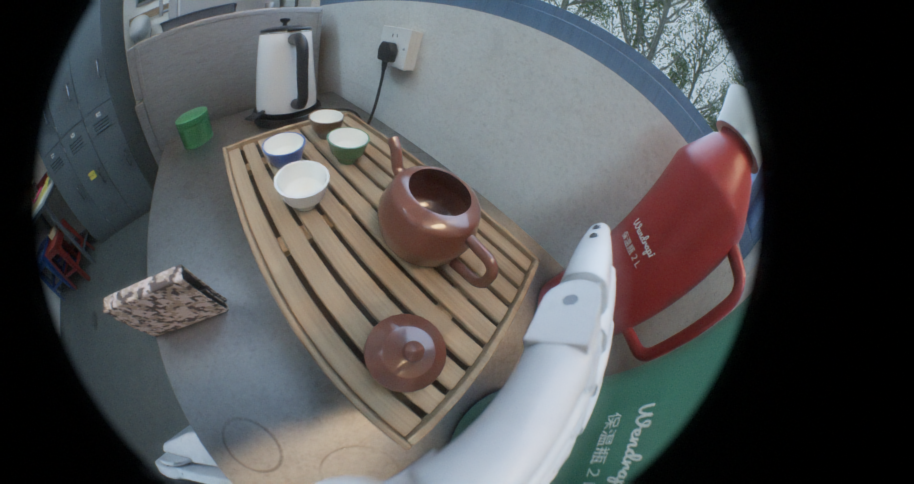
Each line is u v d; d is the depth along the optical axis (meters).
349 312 0.148
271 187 0.218
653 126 0.110
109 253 0.419
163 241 0.161
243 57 0.353
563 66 0.181
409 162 0.307
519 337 0.192
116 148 0.401
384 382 0.106
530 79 0.227
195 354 0.100
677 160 0.063
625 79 0.132
